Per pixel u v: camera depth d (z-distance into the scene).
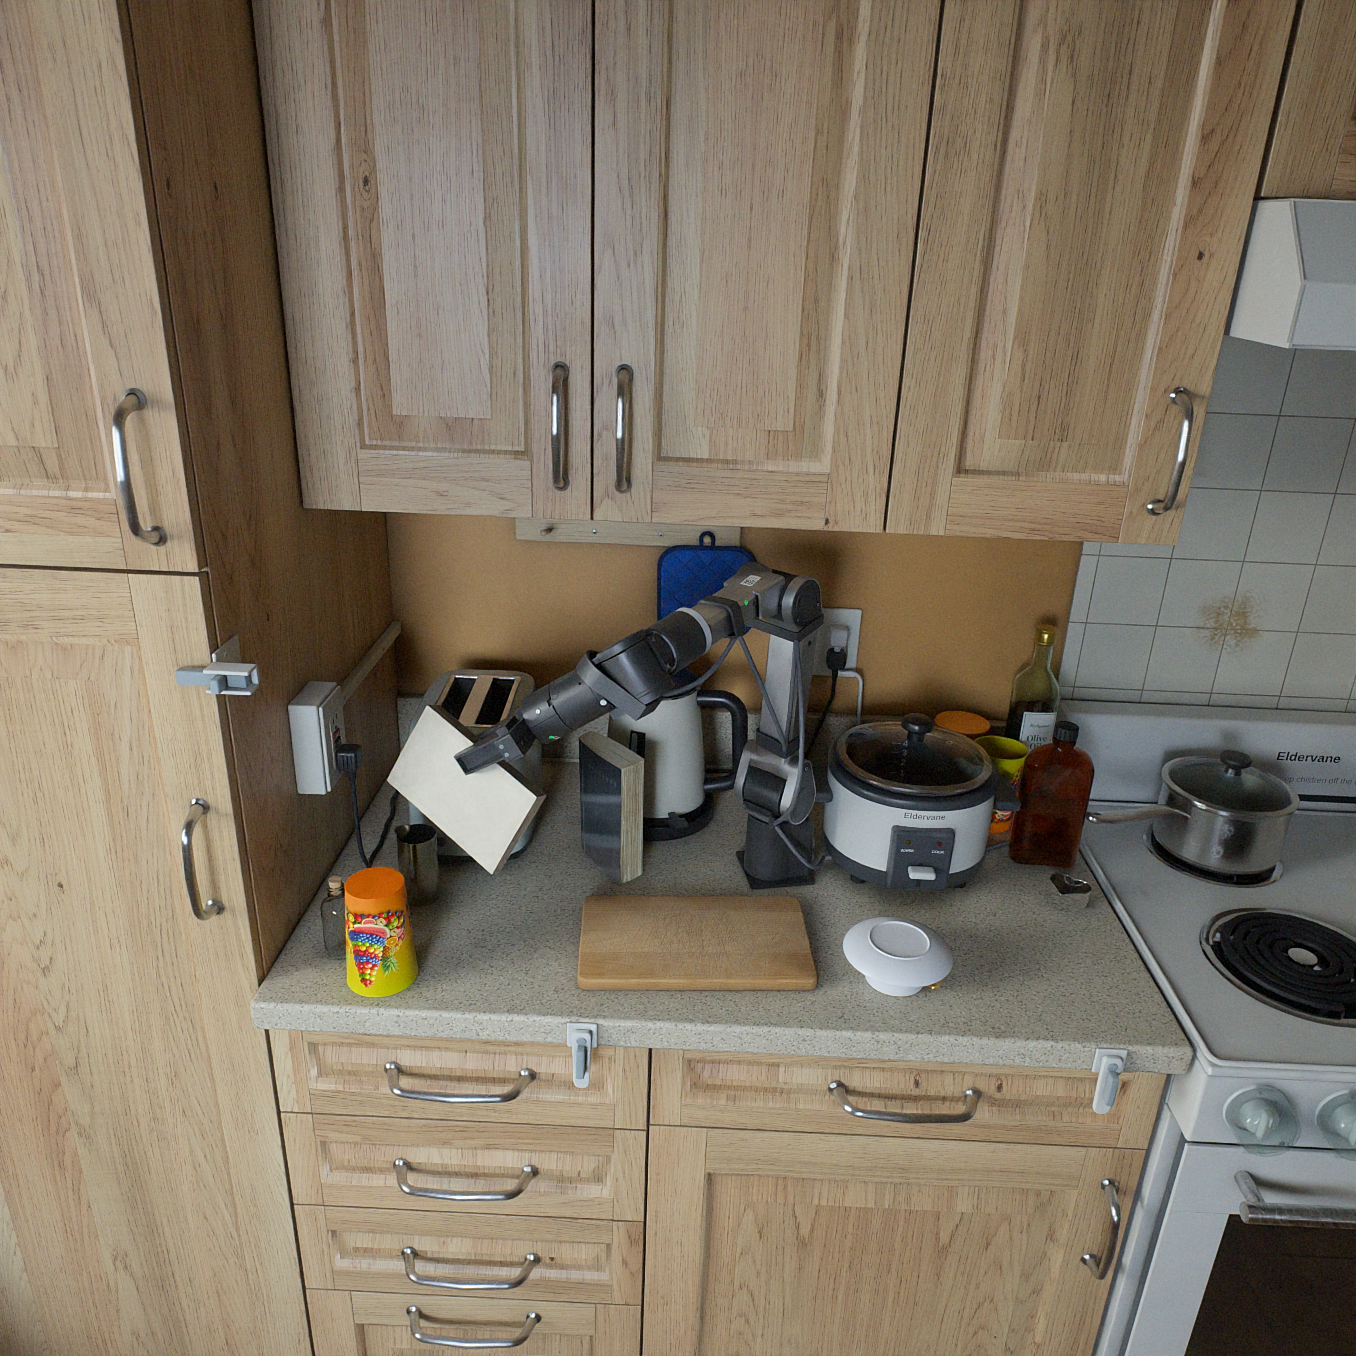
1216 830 1.475
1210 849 1.487
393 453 1.259
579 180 1.140
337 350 1.215
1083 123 1.107
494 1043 1.249
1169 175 1.128
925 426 1.228
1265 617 1.641
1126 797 1.694
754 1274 1.384
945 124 1.110
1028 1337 1.424
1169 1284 1.288
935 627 1.673
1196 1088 1.183
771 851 1.430
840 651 1.667
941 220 1.145
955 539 1.618
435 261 1.177
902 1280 1.381
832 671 1.680
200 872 1.170
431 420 1.245
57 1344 1.476
